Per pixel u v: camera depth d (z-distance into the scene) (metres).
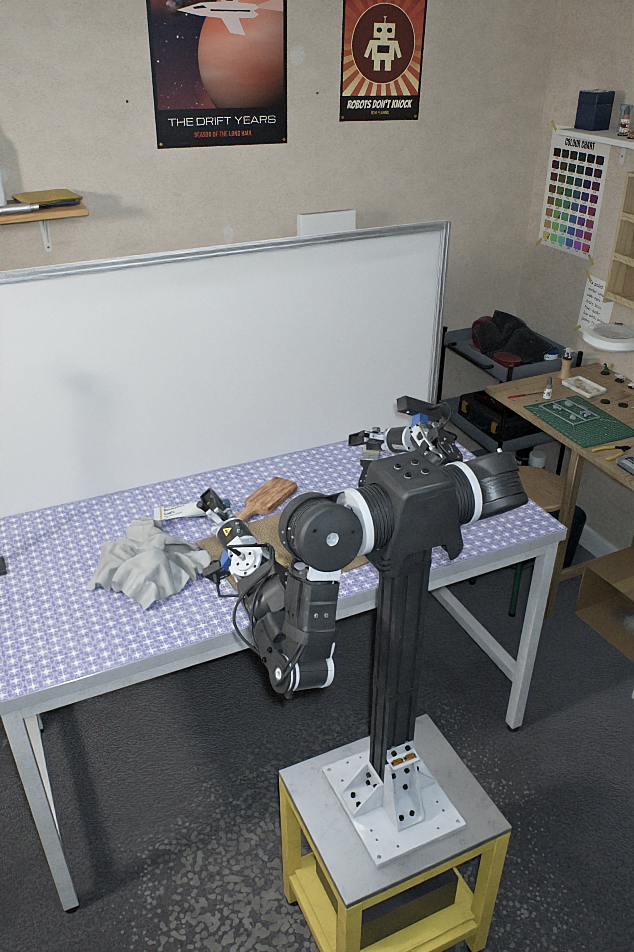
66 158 2.189
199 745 2.242
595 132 2.375
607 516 2.929
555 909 1.825
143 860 1.934
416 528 1.151
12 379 1.787
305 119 2.423
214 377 2.007
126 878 1.893
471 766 2.179
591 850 1.956
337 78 2.404
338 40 2.350
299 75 2.351
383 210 2.689
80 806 2.066
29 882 1.881
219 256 1.838
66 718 2.326
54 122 2.133
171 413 2.004
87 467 1.975
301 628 1.129
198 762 2.190
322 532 1.094
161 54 2.163
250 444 2.154
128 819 2.033
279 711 2.352
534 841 1.978
